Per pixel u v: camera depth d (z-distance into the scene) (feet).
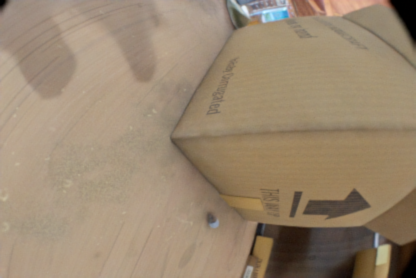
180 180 0.393
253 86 0.328
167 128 0.357
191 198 0.430
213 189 0.542
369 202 0.262
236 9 0.806
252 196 0.493
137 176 0.284
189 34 0.432
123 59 0.248
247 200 0.534
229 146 0.303
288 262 1.177
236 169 0.372
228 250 0.688
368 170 0.186
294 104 0.236
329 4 5.337
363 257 0.517
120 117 0.254
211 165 0.397
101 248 0.200
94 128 0.212
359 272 0.461
